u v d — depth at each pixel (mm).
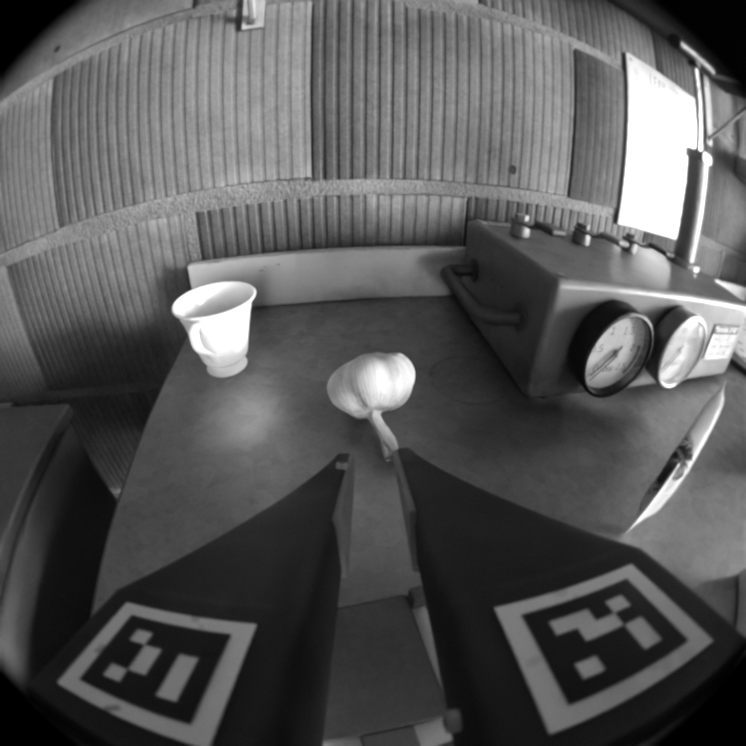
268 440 240
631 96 309
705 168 228
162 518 183
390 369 223
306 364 314
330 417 260
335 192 385
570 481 207
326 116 330
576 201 415
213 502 196
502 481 211
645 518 174
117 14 177
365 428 252
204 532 179
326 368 310
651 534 164
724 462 197
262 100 307
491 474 217
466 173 385
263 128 326
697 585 123
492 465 223
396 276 412
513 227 291
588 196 409
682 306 226
